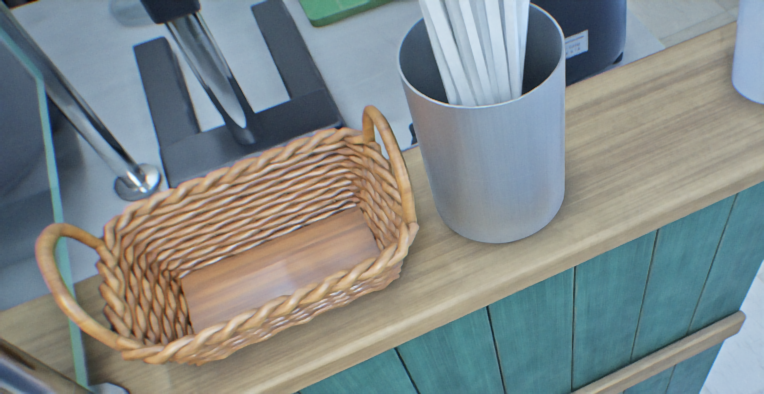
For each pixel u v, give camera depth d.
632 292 0.679
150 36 0.859
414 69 0.409
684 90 0.531
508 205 0.426
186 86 0.803
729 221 0.650
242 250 0.467
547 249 0.459
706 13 2.217
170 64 0.790
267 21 0.820
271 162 0.444
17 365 0.340
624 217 0.469
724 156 0.492
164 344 0.404
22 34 0.554
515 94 0.390
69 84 0.608
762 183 0.616
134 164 0.699
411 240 0.404
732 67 0.541
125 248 0.425
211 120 0.769
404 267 0.460
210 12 0.877
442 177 0.417
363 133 0.435
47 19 0.894
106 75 0.825
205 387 0.422
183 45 0.591
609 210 0.473
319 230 0.474
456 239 0.469
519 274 0.453
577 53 0.714
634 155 0.499
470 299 0.447
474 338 0.601
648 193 0.479
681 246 0.645
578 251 0.462
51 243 0.358
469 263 0.458
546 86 0.361
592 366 0.797
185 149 0.705
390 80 0.784
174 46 0.845
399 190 0.388
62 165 0.747
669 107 0.522
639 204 0.474
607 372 0.839
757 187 0.618
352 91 0.778
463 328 0.577
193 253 0.456
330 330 0.437
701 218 0.616
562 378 0.783
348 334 0.435
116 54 0.845
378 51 0.813
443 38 0.342
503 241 0.460
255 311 0.380
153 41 0.815
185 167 0.691
